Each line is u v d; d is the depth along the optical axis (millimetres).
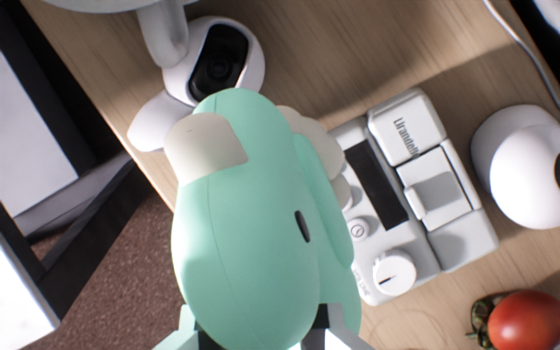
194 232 243
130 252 1408
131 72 663
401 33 646
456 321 704
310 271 254
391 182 618
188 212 248
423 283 640
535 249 685
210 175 258
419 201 607
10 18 1162
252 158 267
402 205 619
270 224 244
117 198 996
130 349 1454
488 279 694
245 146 273
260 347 248
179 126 256
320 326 278
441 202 618
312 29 648
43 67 1183
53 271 750
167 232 1395
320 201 313
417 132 606
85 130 1204
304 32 649
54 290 733
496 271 691
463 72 651
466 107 658
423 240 628
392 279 620
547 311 634
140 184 1100
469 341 708
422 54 649
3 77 1086
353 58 652
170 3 521
